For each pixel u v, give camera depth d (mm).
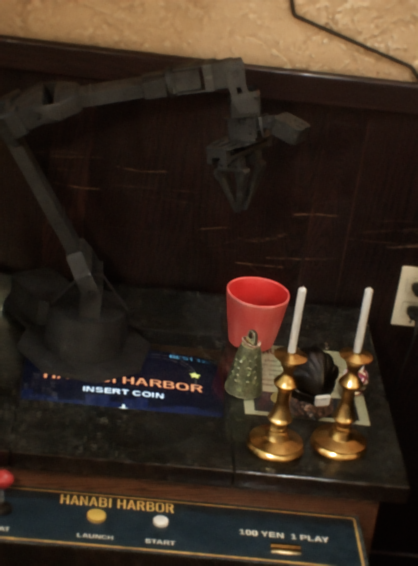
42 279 2620
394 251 2770
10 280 2733
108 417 2374
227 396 2484
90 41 2585
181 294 2770
